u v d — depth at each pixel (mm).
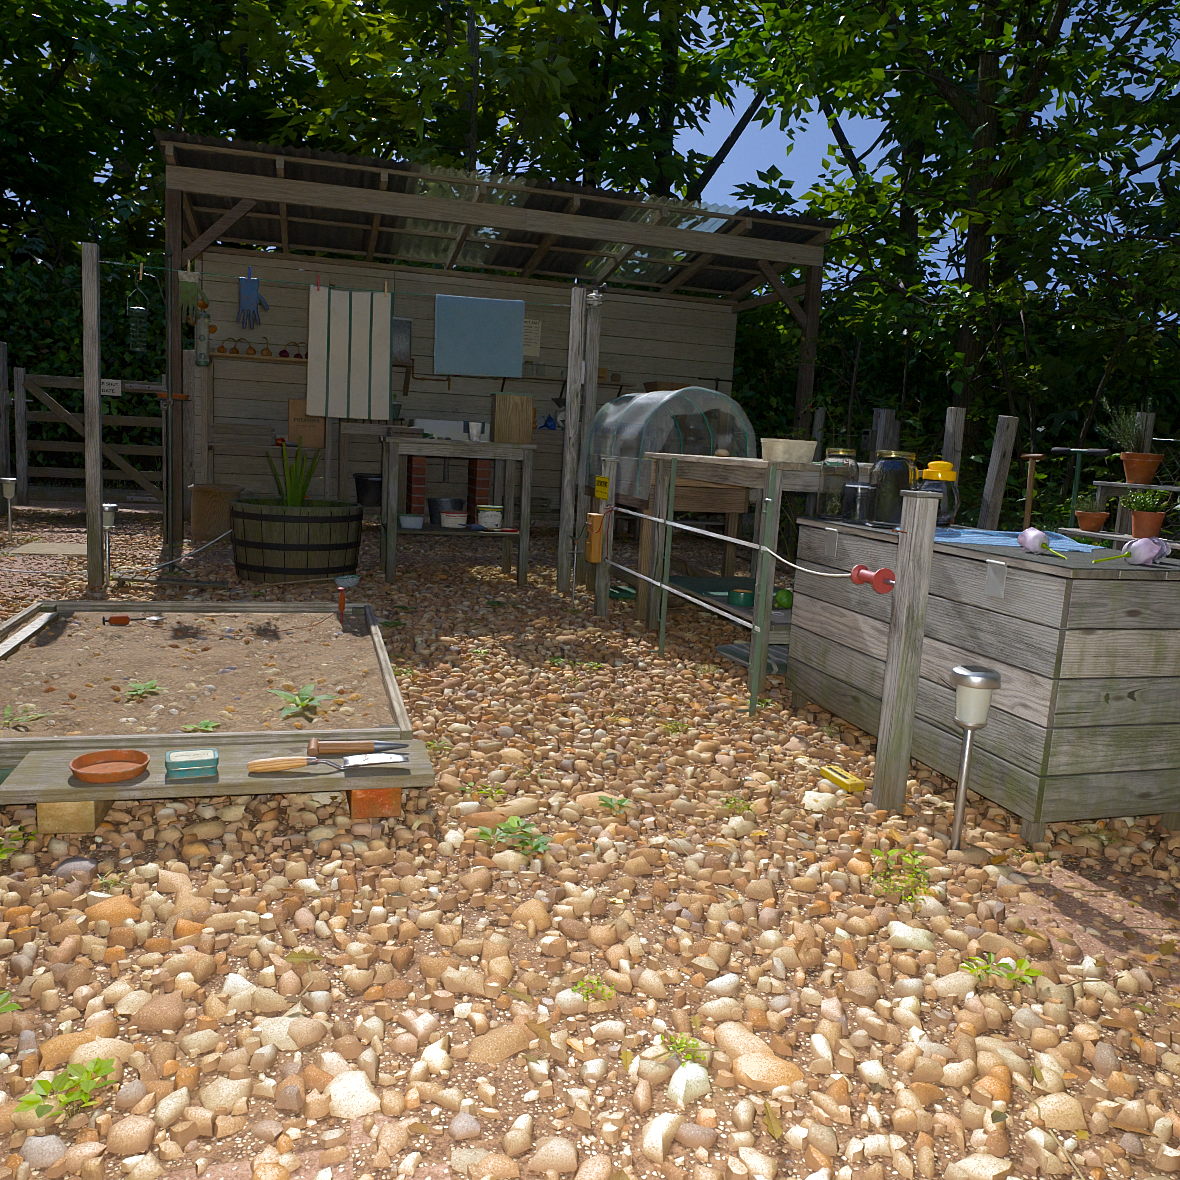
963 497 7047
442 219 6252
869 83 6649
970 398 8982
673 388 7983
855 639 2615
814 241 7061
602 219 6546
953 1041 1305
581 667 3398
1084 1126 1158
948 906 1733
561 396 8106
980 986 1470
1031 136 9049
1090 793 1990
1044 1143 1106
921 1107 1161
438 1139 1070
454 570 5643
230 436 7087
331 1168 1018
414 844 1846
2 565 4786
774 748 2581
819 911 1678
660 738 2645
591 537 4285
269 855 1781
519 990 1378
